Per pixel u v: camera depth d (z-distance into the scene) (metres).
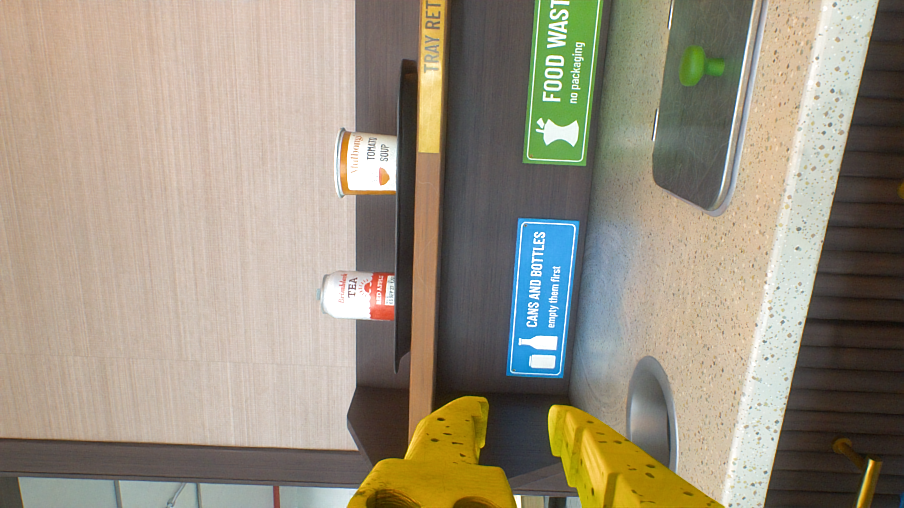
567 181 1.001
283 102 0.985
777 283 0.438
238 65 0.969
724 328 0.504
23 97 0.982
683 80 0.514
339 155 0.736
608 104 0.917
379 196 1.008
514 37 0.937
